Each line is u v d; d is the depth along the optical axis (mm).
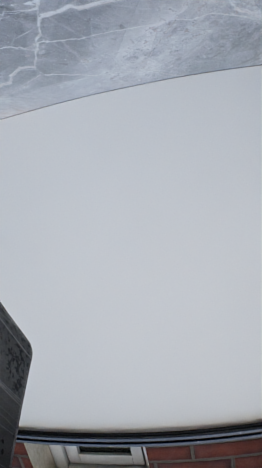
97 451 1272
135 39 371
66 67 424
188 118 552
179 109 552
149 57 438
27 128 602
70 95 554
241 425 594
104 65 443
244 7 311
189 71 522
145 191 578
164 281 591
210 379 597
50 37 328
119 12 300
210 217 565
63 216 608
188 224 572
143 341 610
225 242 565
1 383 74
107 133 578
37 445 1198
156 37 373
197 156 557
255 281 564
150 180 575
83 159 590
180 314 593
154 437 612
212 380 597
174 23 340
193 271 580
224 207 559
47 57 379
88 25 317
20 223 625
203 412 607
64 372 647
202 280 579
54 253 620
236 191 552
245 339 578
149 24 336
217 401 600
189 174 563
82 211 601
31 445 1161
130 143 573
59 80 469
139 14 310
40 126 597
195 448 1000
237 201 554
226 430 596
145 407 626
